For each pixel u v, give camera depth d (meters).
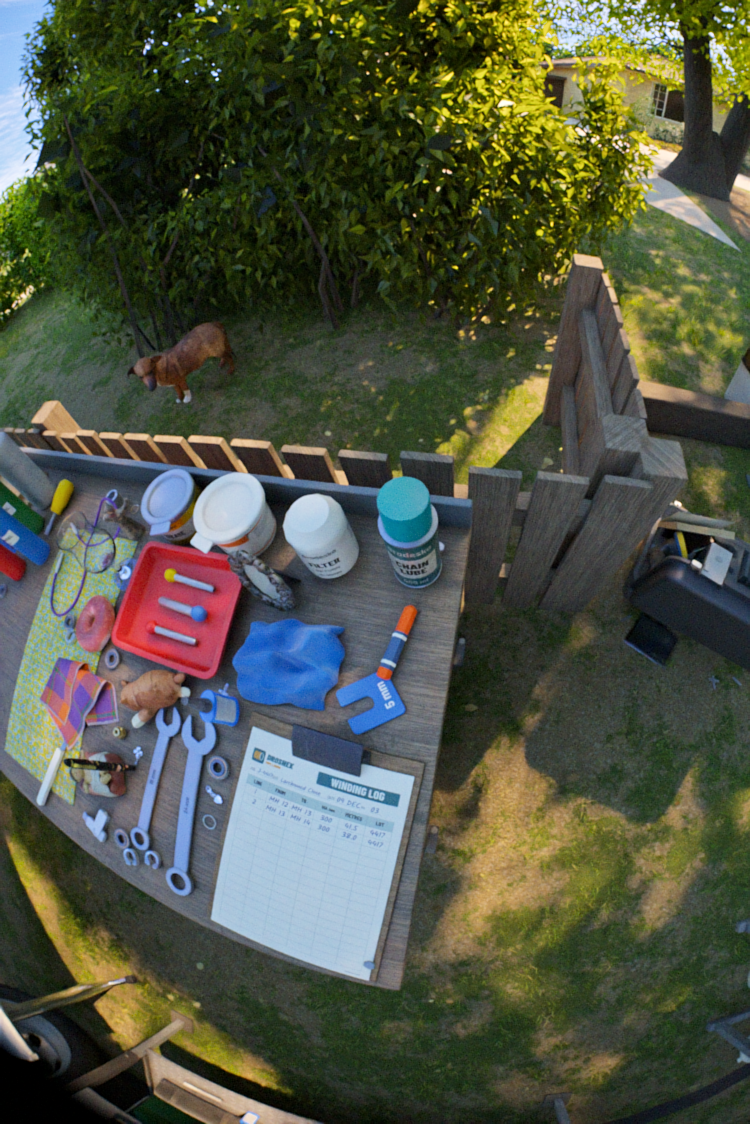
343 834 0.347
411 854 0.342
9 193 1.976
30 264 2.962
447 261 1.635
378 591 0.524
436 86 1.005
